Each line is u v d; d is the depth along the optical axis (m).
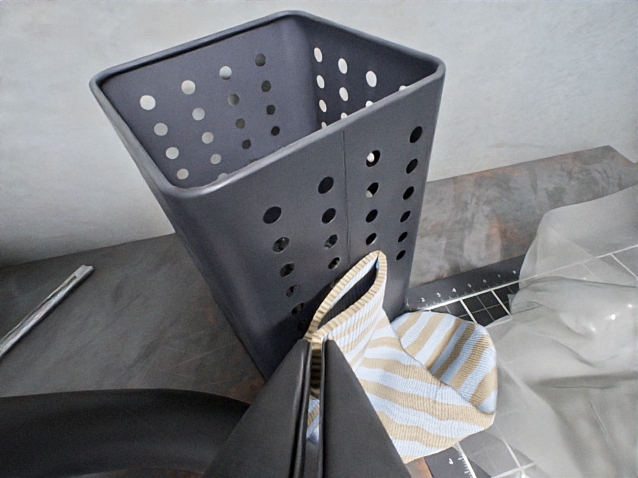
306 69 0.222
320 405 0.099
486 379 0.186
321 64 0.208
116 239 0.342
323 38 0.194
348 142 0.122
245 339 0.174
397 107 0.126
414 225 0.190
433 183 0.350
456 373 0.199
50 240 0.327
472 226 0.310
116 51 0.227
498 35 0.271
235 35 0.193
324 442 0.088
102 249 0.327
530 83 0.308
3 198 0.287
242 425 0.090
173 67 0.184
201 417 0.184
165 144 0.204
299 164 0.114
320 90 0.222
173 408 0.184
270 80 0.220
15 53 0.218
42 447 0.155
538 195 0.328
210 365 0.246
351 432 0.088
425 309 0.258
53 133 0.257
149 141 0.198
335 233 0.149
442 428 0.172
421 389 0.184
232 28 0.188
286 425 0.090
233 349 0.253
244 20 0.229
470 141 0.342
